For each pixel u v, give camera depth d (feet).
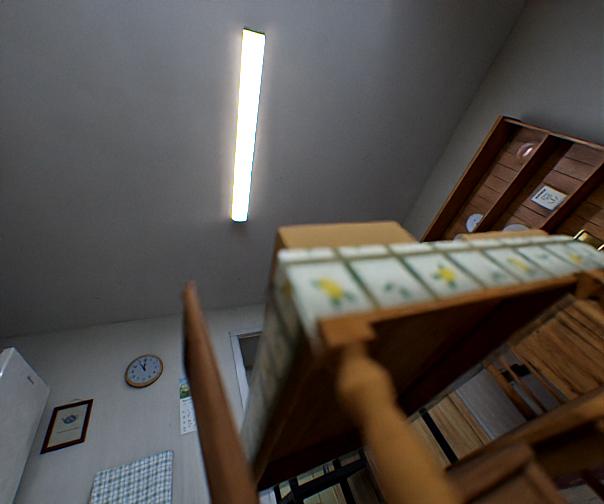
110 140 5.222
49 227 5.893
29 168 5.073
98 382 7.029
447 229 8.338
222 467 0.978
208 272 8.396
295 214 8.058
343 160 7.378
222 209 7.086
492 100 7.018
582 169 5.435
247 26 4.801
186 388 7.356
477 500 1.082
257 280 9.448
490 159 6.951
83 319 7.917
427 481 0.691
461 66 6.740
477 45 6.521
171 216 6.717
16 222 5.603
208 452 1.656
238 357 8.359
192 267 8.039
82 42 4.237
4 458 4.340
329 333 0.992
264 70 5.336
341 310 0.964
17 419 4.711
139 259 7.221
